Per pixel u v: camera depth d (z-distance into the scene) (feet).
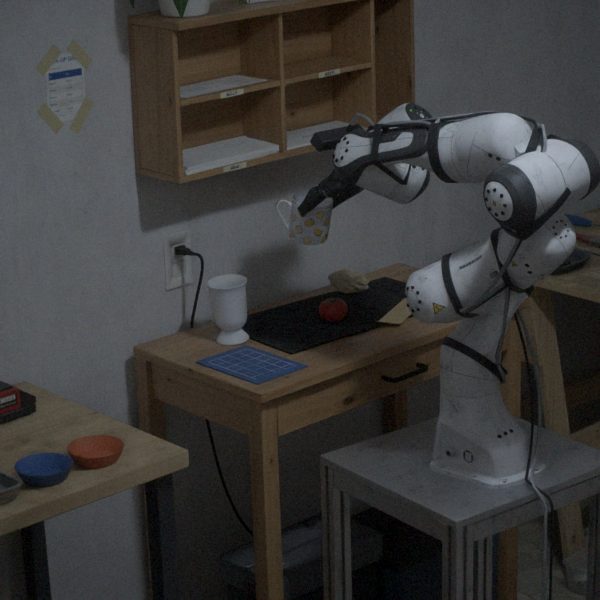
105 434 10.387
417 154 10.075
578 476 10.573
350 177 10.510
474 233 14.061
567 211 14.832
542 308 13.424
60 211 11.244
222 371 11.228
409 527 12.842
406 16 12.422
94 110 11.261
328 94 12.565
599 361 15.595
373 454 10.980
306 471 13.301
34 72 10.880
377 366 11.609
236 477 12.811
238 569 11.813
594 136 14.881
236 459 12.773
